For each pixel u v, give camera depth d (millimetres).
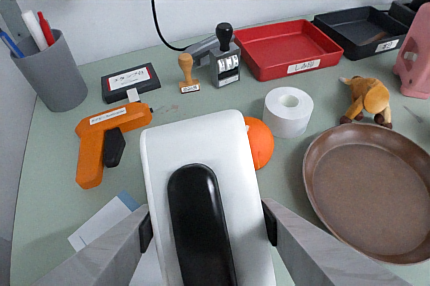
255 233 113
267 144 262
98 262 70
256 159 260
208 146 117
